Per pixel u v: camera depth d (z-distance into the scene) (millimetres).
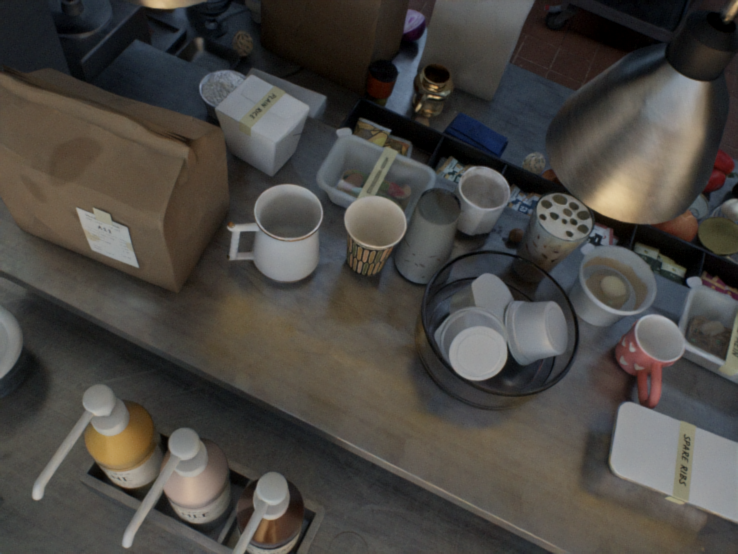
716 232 1297
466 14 1316
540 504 897
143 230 842
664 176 578
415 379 959
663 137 556
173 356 926
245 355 940
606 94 579
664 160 569
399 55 1503
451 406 947
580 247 1119
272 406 914
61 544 927
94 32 1185
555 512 895
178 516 963
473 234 1075
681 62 533
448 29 1358
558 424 957
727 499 880
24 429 995
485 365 872
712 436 922
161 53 1198
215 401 1057
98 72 1207
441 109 1425
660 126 552
